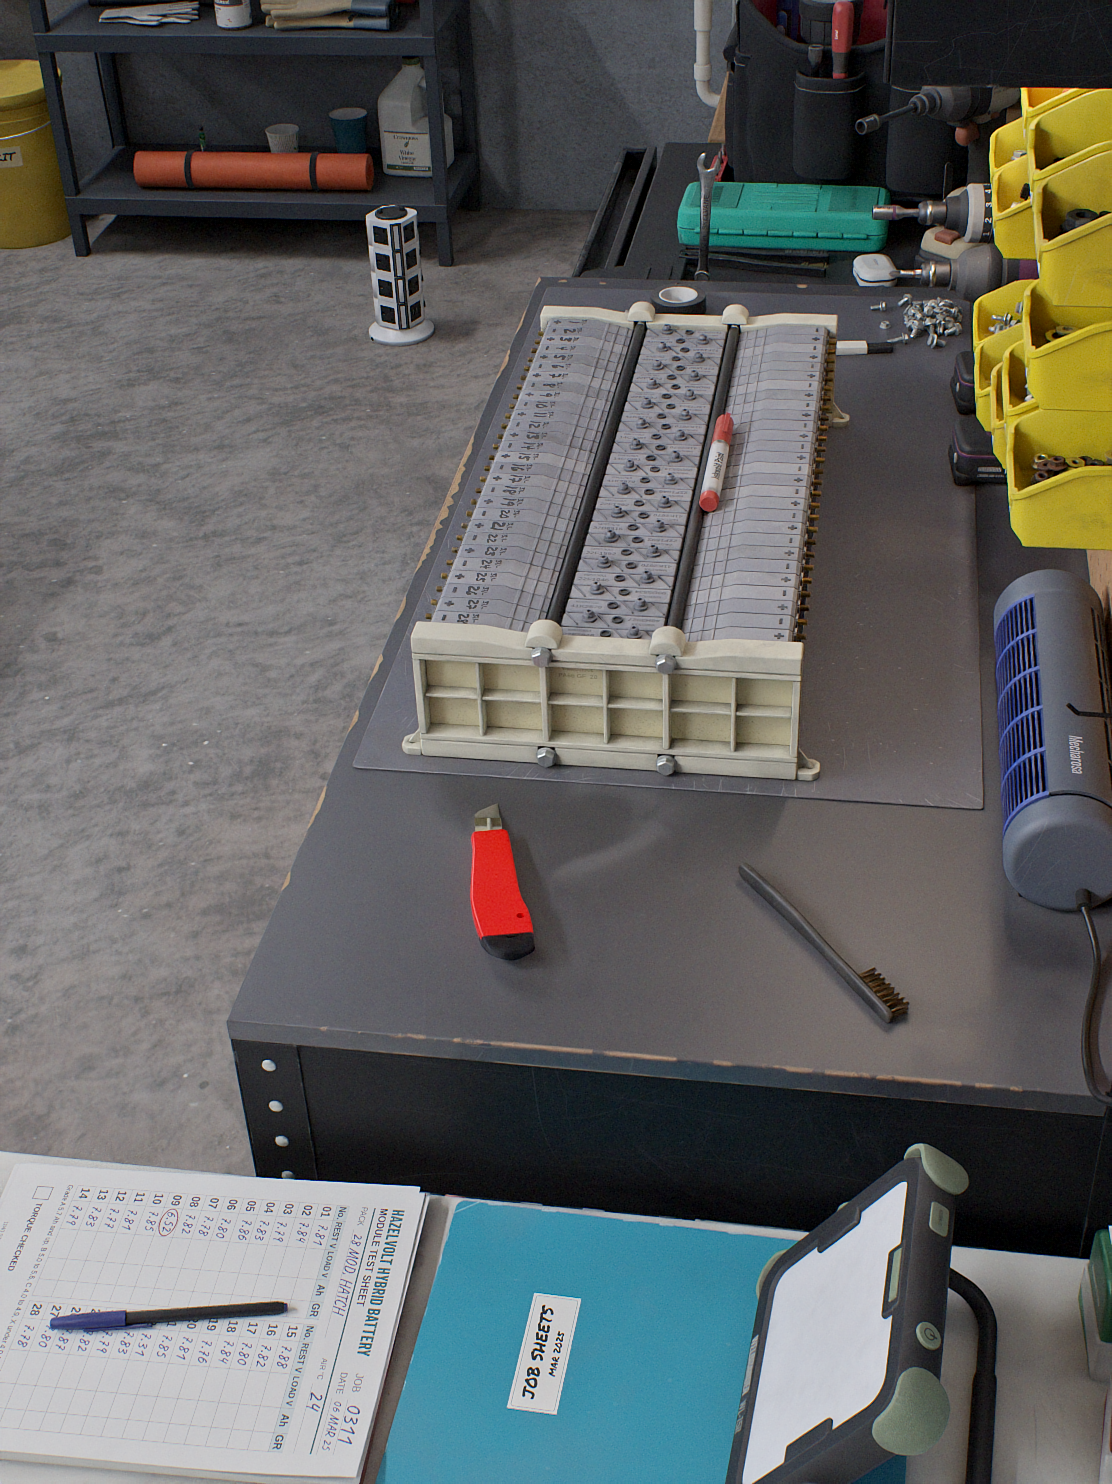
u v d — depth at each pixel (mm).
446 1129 1288
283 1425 1146
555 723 1461
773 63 2370
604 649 1400
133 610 3371
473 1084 1259
